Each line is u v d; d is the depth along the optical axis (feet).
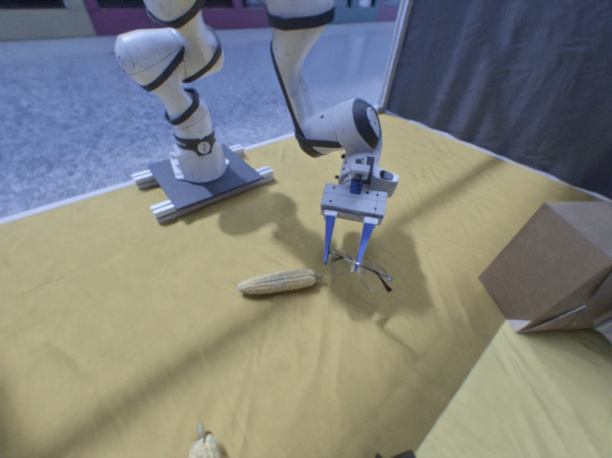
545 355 1.738
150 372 1.561
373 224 1.747
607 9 2.584
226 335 1.741
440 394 1.544
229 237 2.392
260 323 1.812
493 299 2.023
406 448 1.357
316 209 2.738
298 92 1.750
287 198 2.853
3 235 2.290
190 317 1.821
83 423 1.374
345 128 1.735
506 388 1.583
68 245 2.241
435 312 1.932
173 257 2.196
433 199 2.958
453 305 1.981
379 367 1.638
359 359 1.668
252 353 1.665
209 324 1.791
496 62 3.398
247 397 1.491
